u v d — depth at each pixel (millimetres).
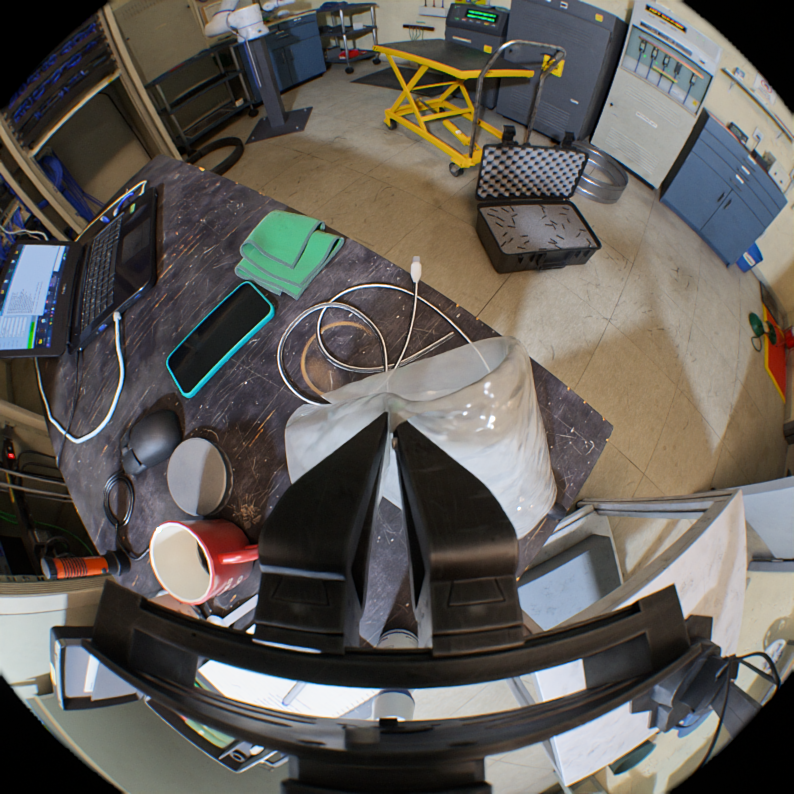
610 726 221
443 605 58
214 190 475
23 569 363
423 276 1258
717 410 1046
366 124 1630
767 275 1162
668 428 1046
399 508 320
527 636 54
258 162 1570
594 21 509
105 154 885
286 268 396
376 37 1811
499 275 1251
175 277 418
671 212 1408
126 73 399
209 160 1653
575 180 1092
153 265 414
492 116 1653
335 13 1556
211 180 487
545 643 52
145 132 901
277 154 1579
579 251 1126
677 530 922
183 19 644
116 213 490
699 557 302
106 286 410
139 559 299
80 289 416
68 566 188
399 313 379
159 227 461
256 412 353
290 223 388
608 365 1131
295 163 1530
